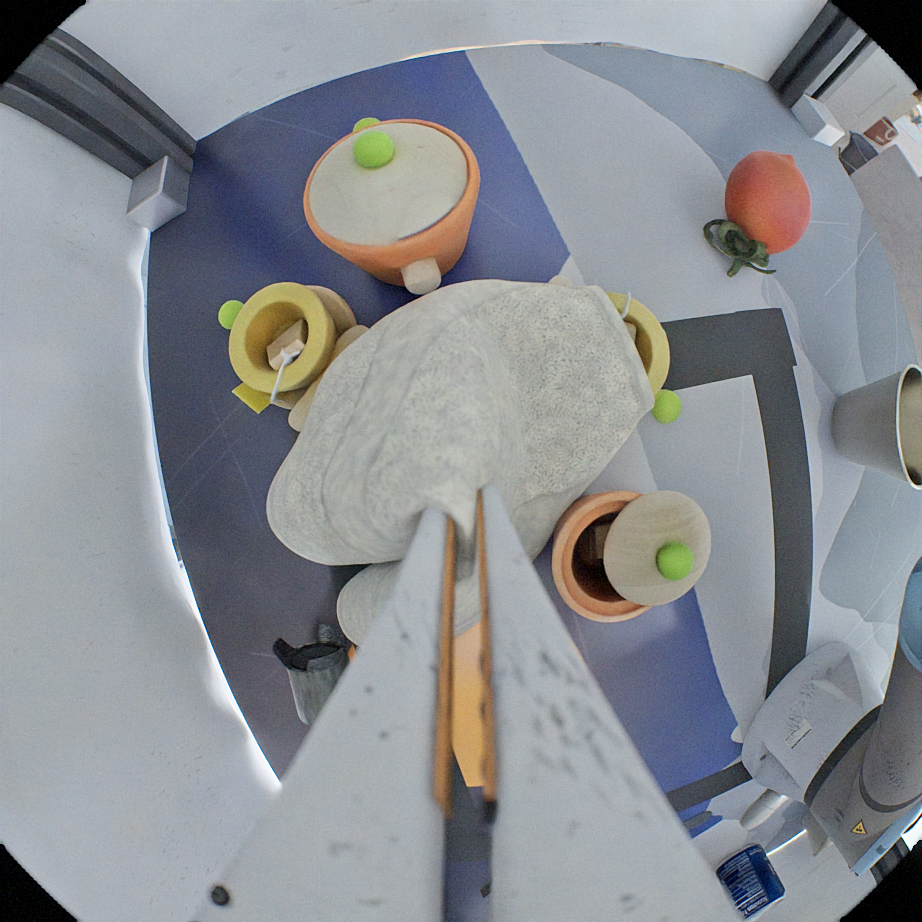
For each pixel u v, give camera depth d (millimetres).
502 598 70
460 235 166
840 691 165
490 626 67
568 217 207
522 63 200
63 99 63
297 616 228
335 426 150
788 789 152
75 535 149
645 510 161
